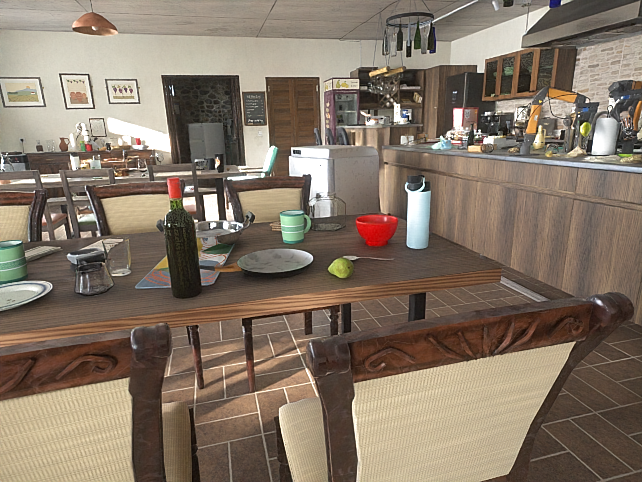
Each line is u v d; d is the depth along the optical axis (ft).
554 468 4.646
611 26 15.571
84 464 1.912
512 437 2.209
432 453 2.080
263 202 6.844
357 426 1.824
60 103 23.018
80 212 18.355
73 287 3.688
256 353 7.169
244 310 3.287
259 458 4.895
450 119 25.036
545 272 8.983
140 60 23.484
